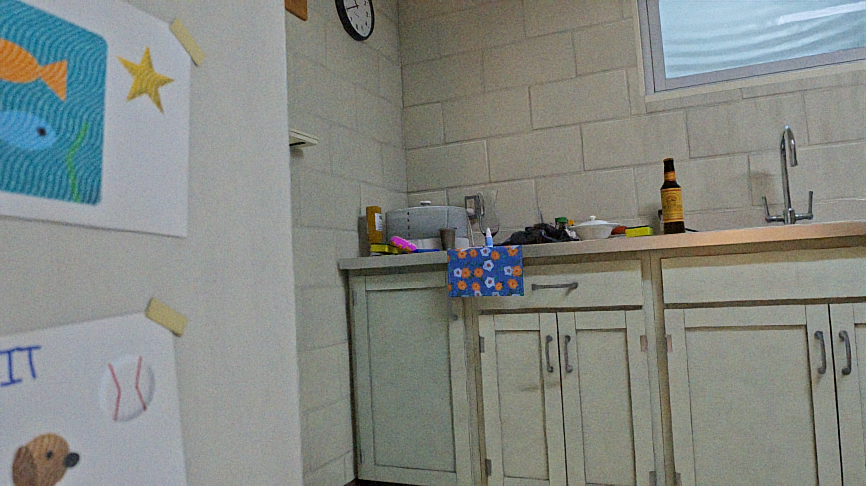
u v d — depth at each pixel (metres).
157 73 0.523
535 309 1.870
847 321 1.508
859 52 2.086
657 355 1.716
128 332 0.476
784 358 1.572
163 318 0.509
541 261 1.868
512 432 1.873
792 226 1.538
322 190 2.072
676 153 2.244
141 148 0.501
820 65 2.137
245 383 0.599
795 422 1.554
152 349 0.496
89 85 0.459
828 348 1.524
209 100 0.582
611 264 1.761
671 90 2.347
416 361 2.020
